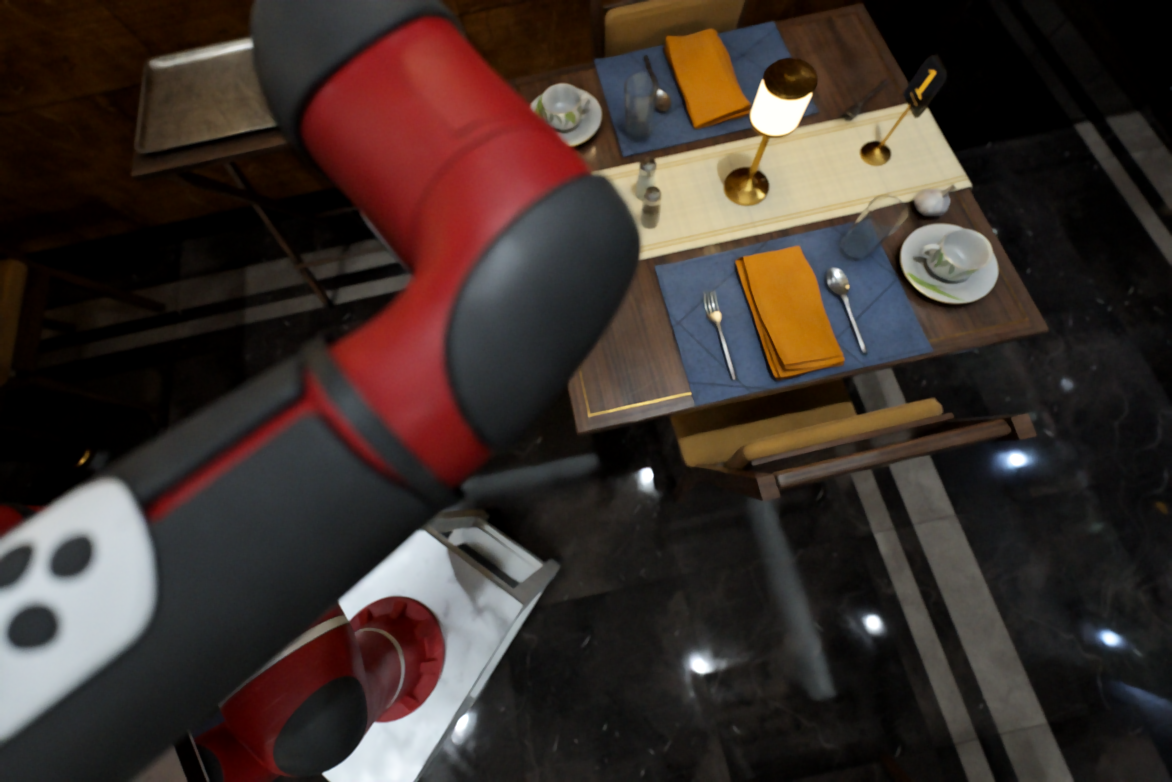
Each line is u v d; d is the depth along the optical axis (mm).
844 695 1263
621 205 152
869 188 873
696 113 932
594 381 793
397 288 1737
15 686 105
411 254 155
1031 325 775
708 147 924
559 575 1400
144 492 114
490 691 1319
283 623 132
